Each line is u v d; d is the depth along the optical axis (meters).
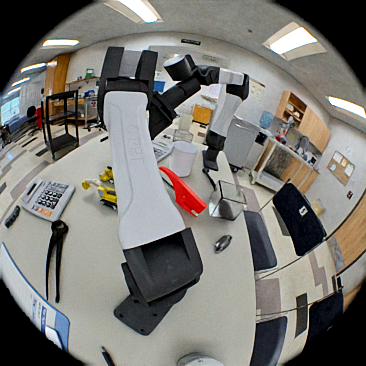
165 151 0.555
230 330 0.115
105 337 0.062
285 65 1.138
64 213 0.216
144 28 1.078
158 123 0.289
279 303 0.587
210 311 0.152
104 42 1.290
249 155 2.512
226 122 0.484
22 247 0.084
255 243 0.648
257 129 1.730
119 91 0.130
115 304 0.126
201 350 0.078
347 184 1.060
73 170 0.332
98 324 0.079
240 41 1.123
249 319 0.132
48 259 0.114
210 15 0.565
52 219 0.179
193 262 0.106
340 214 1.155
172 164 0.434
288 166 2.222
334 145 1.480
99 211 0.262
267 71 1.544
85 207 0.254
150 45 1.550
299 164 2.115
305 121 1.703
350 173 0.966
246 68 1.653
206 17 0.641
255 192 1.987
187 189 0.311
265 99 1.974
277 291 0.703
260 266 0.519
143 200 0.107
